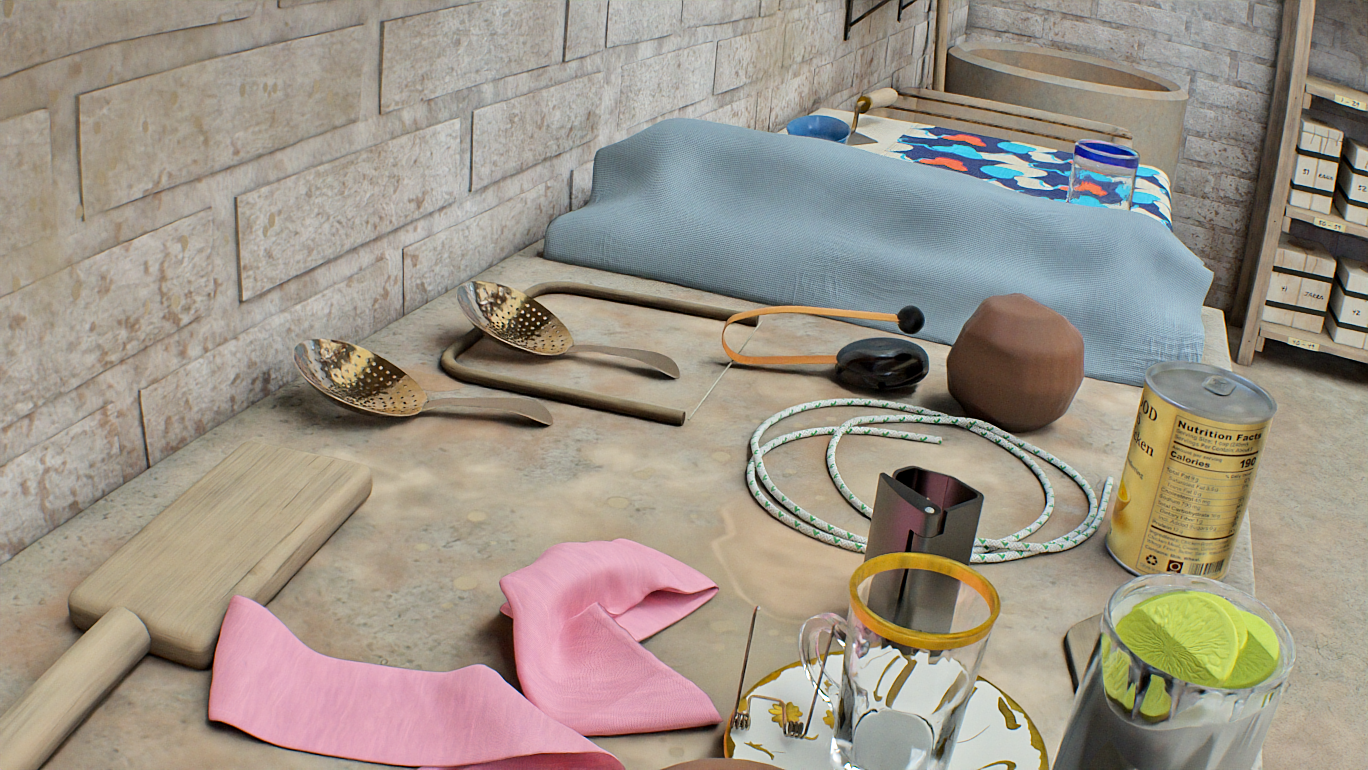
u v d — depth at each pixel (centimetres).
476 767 48.7
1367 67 311.0
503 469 73.0
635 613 59.7
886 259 100.2
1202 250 354.0
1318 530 235.4
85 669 47.5
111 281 63.2
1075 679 56.9
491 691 51.1
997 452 80.4
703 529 68.6
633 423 80.2
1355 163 293.9
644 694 52.7
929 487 60.3
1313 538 232.0
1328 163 298.0
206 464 70.2
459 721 50.3
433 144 93.3
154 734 47.9
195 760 46.9
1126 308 94.2
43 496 60.8
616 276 106.5
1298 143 302.3
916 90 263.9
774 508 70.3
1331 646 195.0
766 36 167.9
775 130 183.1
